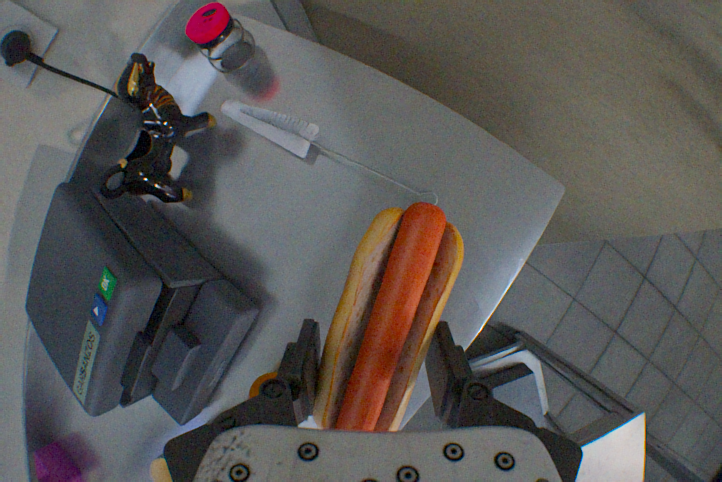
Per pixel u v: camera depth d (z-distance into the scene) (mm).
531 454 62
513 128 492
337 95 336
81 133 298
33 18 142
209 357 287
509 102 433
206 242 349
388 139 326
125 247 231
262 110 325
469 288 308
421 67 508
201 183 354
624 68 221
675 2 119
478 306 306
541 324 1089
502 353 974
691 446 899
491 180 310
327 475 59
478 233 310
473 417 90
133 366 226
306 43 346
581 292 1072
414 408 309
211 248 348
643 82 215
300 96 342
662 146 259
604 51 224
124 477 363
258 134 347
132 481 360
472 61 401
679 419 937
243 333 318
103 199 268
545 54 292
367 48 555
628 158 328
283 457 62
